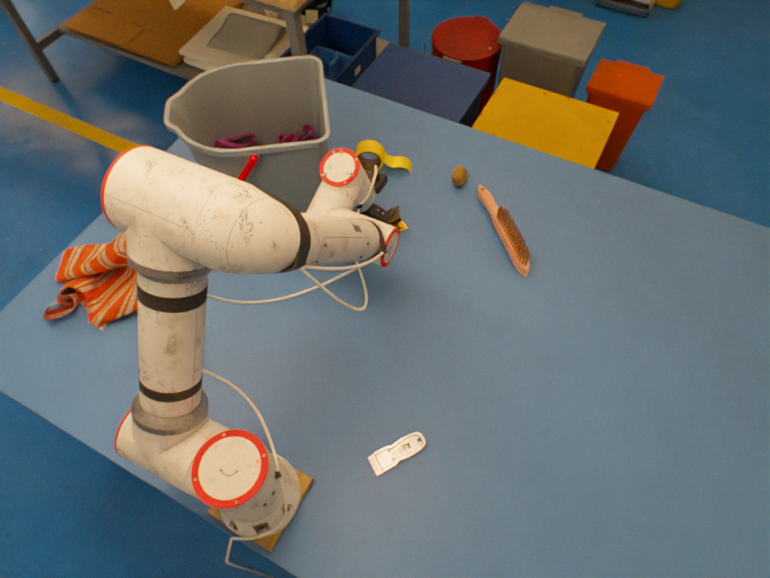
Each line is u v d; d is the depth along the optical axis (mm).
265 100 1347
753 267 1249
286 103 1363
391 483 1008
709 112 2661
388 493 999
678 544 946
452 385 1109
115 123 2692
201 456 820
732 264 1255
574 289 1226
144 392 796
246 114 1371
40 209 2402
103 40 2667
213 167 1178
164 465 831
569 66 2073
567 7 3155
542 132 1708
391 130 1512
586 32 2107
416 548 950
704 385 1100
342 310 1207
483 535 959
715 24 3043
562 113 1753
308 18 2682
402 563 937
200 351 795
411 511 982
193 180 632
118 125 2684
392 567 934
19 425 1880
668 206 1350
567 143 1680
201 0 2801
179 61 2568
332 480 1013
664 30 3021
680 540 949
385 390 1106
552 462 1024
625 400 1086
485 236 1310
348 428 1065
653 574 922
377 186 1182
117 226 680
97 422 1080
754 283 1226
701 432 1049
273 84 1314
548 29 2122
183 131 1222
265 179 1203
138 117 2713
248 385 1116
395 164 1412
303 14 3008
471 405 1086
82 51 3010
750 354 1134
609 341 1156
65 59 2975
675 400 1084
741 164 2474
